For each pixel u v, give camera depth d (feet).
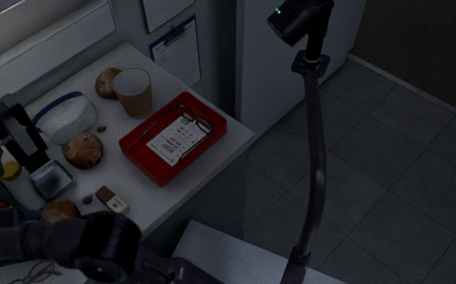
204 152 3.504
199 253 3.507
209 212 4.065
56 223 1.654
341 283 3.257
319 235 6.093
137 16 4.375
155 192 3.326
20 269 3.067
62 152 3.655
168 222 3.526
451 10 8.562
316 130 2.313
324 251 5.950
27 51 3.570
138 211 3.242
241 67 5.438
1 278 3.042
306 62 2.584
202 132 3.594
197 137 3.568
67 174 3.492
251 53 5.363
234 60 6.205
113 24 4.035
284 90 6.771
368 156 6.777
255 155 7.005
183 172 3.409
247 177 6.773
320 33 2.373
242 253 3.471
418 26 8.393
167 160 3.461
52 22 3.723
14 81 3.639
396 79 7.640
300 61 2.630
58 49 3.763
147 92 3.541
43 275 3.022
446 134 6.869
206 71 5.853
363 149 6.863
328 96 7.584
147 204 3.270
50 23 3.715
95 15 3.830
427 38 8.175
